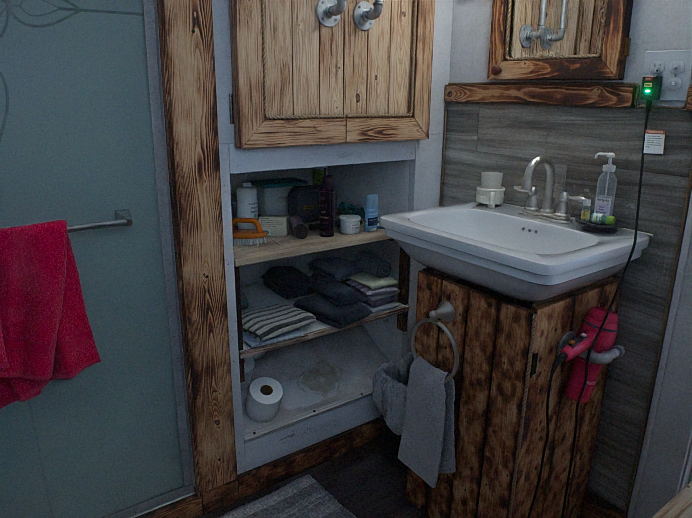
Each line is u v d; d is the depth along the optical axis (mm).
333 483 1825
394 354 2132
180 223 1410
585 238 1389
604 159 1460
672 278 1355
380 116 1681
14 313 1203
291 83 1493
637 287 1442
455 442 1522
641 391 1477
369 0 1575
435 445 1483
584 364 1347
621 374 1518
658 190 1358
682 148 1295
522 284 1221
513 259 1189
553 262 1142
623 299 1480
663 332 1396
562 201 1502
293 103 1511
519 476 1389
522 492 1420
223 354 1577
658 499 1475
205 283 1491
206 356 1546
